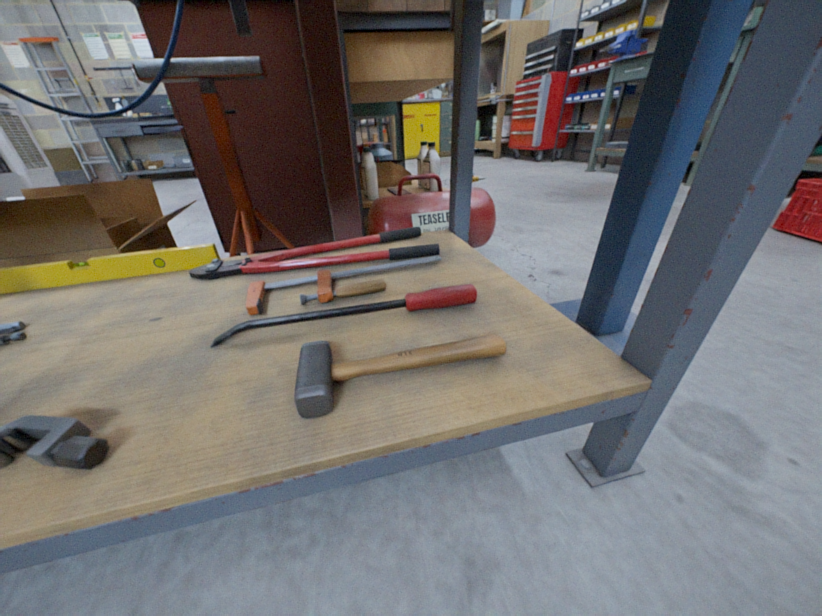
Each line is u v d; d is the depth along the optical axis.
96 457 0.310
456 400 0.361
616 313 0.756
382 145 2.857
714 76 0.519
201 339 0.505
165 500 0.285
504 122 4.542
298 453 0.314
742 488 0.459
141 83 4.598
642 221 0.635
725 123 0.267
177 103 1.047
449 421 0.336
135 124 4.357
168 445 0.331
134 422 0.362
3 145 3.003
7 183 3.137
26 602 0.394
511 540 0.420
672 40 0.521
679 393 0.620
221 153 0.896
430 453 0.341
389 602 0.373
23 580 0.414
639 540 0.411
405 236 0.877
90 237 0.815
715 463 0.494
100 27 4.234
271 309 0.579
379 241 0.863
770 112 0.240
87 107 4.474
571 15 3.668
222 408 0.372
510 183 2.802
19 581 0.413
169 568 0.416
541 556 0.403
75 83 4.329
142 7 0.923
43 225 0.780
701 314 0.327
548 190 2.430
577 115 3.815
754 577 0.372
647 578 0.377
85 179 4.894
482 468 0.510
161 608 0.381
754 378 0.642
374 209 1.136
